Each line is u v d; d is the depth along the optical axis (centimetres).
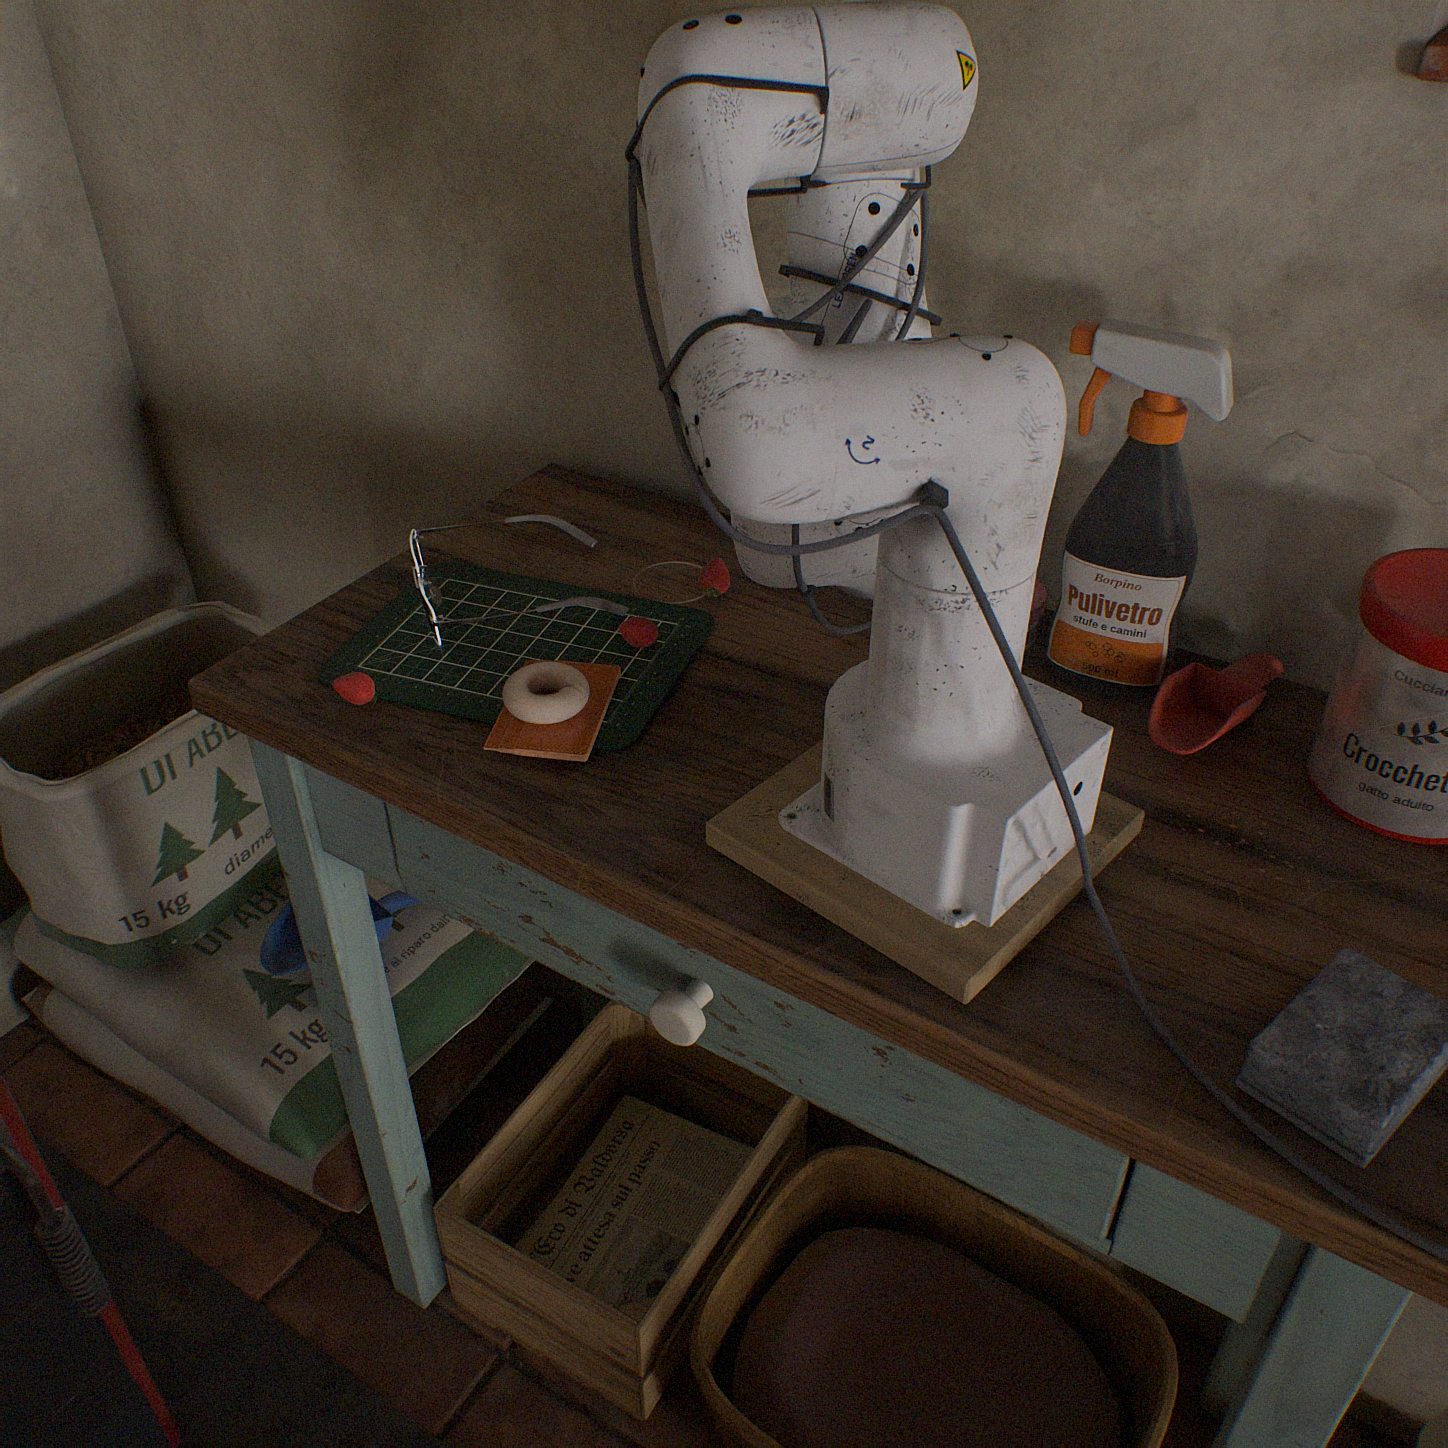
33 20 130.7
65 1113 157.4
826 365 58.3
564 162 104.6
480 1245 126.1
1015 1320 129.0
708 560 104.7
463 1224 126.0
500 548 106.7
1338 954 66.0
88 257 143.3
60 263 140.9
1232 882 74.6
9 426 141.9
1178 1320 134.4
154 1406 116.7
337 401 135.0
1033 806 67.0
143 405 154.8
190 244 135.5
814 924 72.4
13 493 144.8
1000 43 82.1
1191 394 77.1
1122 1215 70.3
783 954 70.7
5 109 131.1
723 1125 152.8
